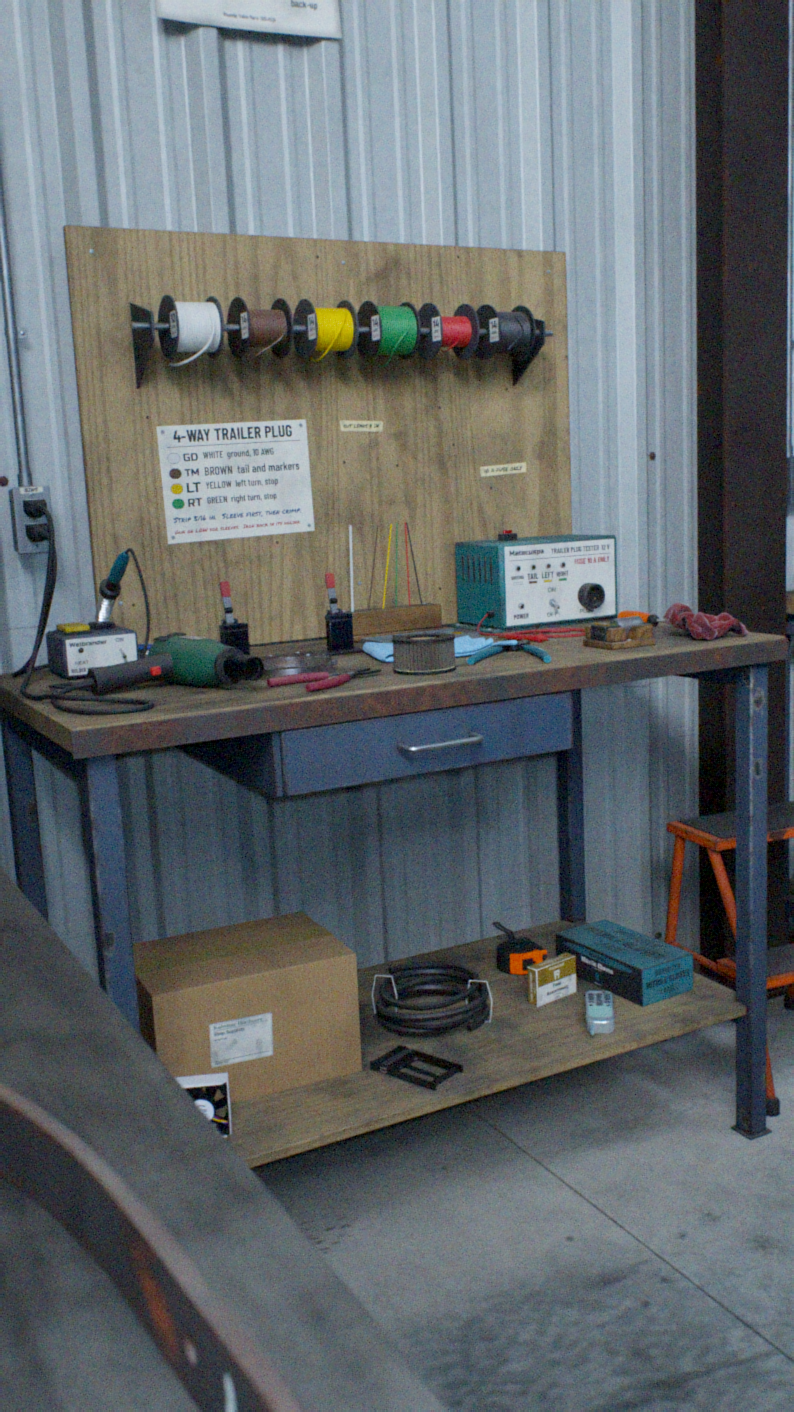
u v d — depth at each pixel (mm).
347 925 2521
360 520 2366
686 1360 1698
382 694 1761
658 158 2634
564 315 2520
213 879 2372
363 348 2246
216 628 2258
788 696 2859
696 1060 2563
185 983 1915
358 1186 2158
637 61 2549
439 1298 1851
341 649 2152
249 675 1758
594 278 2600
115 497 2143
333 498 2334
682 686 2853
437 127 2361
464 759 1844
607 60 2548
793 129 2736
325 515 2331
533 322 2328
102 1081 695
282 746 1706
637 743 2784
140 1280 481
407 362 2370
